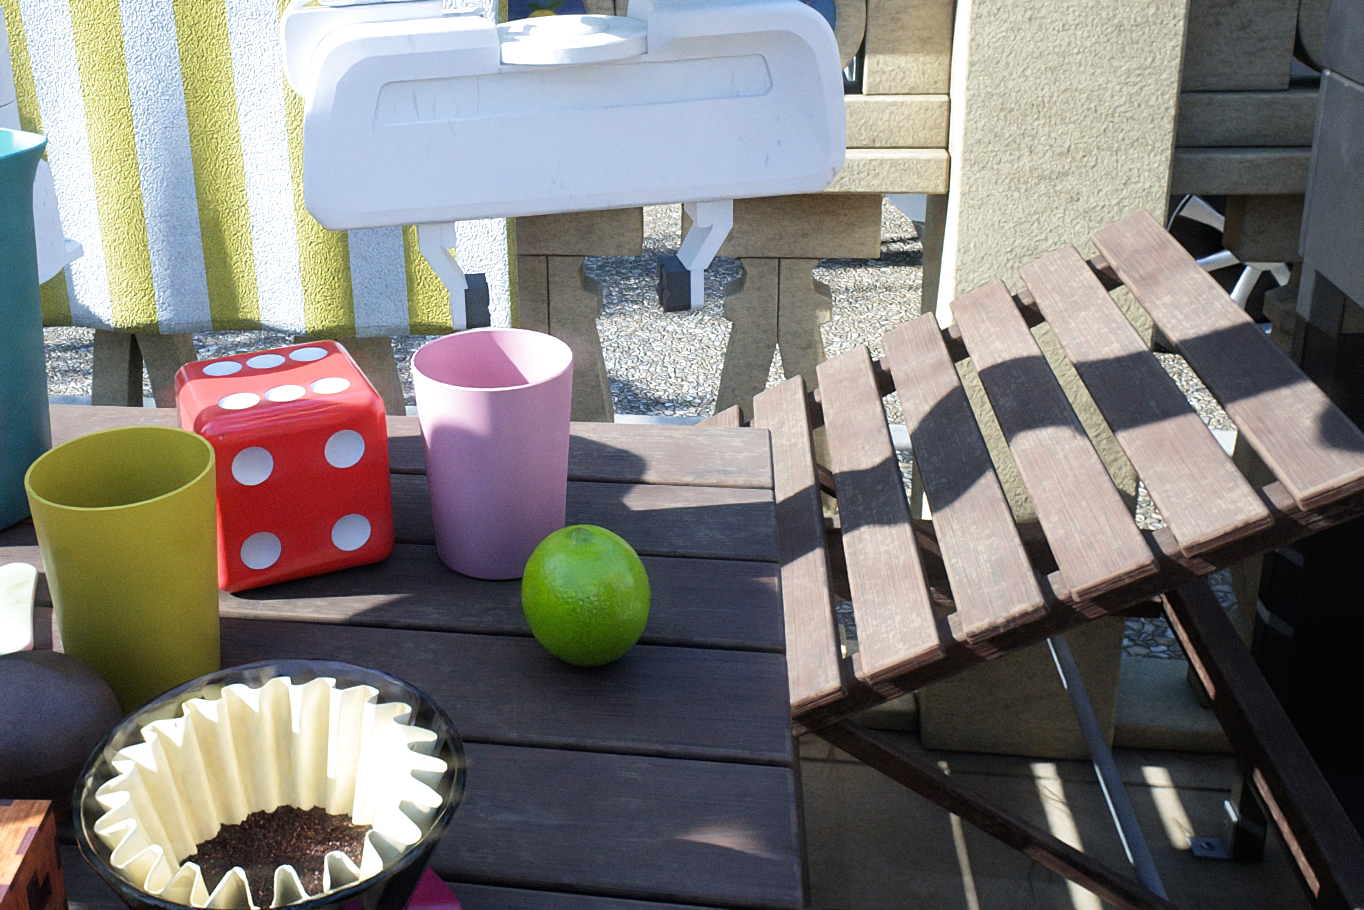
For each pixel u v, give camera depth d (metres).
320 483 0.662
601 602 0.572
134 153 1.631
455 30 0.507
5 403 0.722
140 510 0.547
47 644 0.639
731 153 0.526
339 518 0.670
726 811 0.513
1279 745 1.207
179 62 1.597
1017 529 1.033
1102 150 1.421
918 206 3.677
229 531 0.654
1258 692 1.276
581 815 0.515
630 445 0.799
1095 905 1.424
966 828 1.536
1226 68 1.438
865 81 1.509
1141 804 1.557
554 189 0.526
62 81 1.632
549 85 0.517
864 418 1.319
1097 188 1.433
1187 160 1.438
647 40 0.511
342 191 0.520
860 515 1.169
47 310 1.729
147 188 1.641
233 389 0.676
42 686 0.511
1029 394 1.187
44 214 1.138
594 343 1.672
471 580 0.672
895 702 1.696
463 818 0.517
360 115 0.513
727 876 0.483
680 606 0.642
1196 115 1.445
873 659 0.987
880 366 1.434
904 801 1.581
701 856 0.493
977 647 0.981
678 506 0.730
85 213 1.676
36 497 0.555
